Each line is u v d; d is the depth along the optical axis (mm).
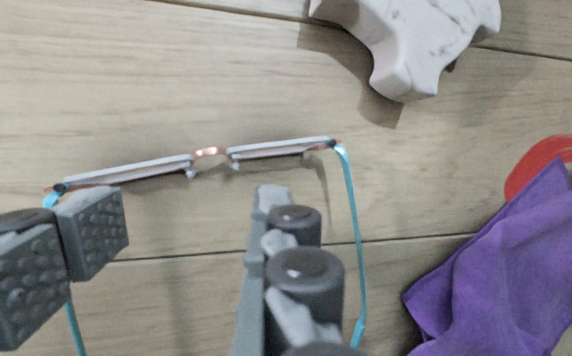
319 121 172
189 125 152
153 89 146
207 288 162
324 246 181
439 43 156
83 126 139
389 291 195
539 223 204
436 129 195
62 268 74
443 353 181
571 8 219
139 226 150
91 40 137
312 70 168
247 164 162
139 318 153
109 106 142
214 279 162
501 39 204
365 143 181
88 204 85
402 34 150
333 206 179
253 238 65
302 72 167
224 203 161
